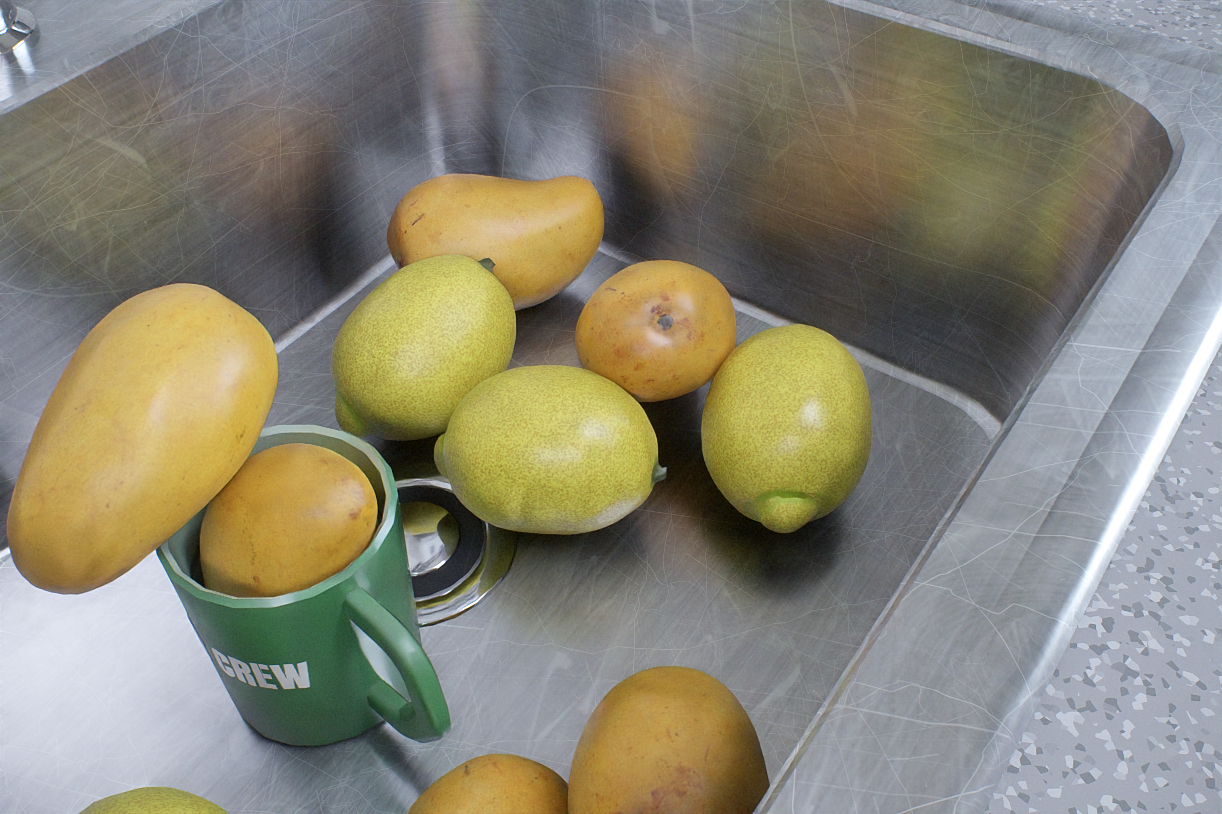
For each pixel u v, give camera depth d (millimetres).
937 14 492
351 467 396
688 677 376
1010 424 331
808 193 567
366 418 528
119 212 507
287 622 390
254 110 547
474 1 613
